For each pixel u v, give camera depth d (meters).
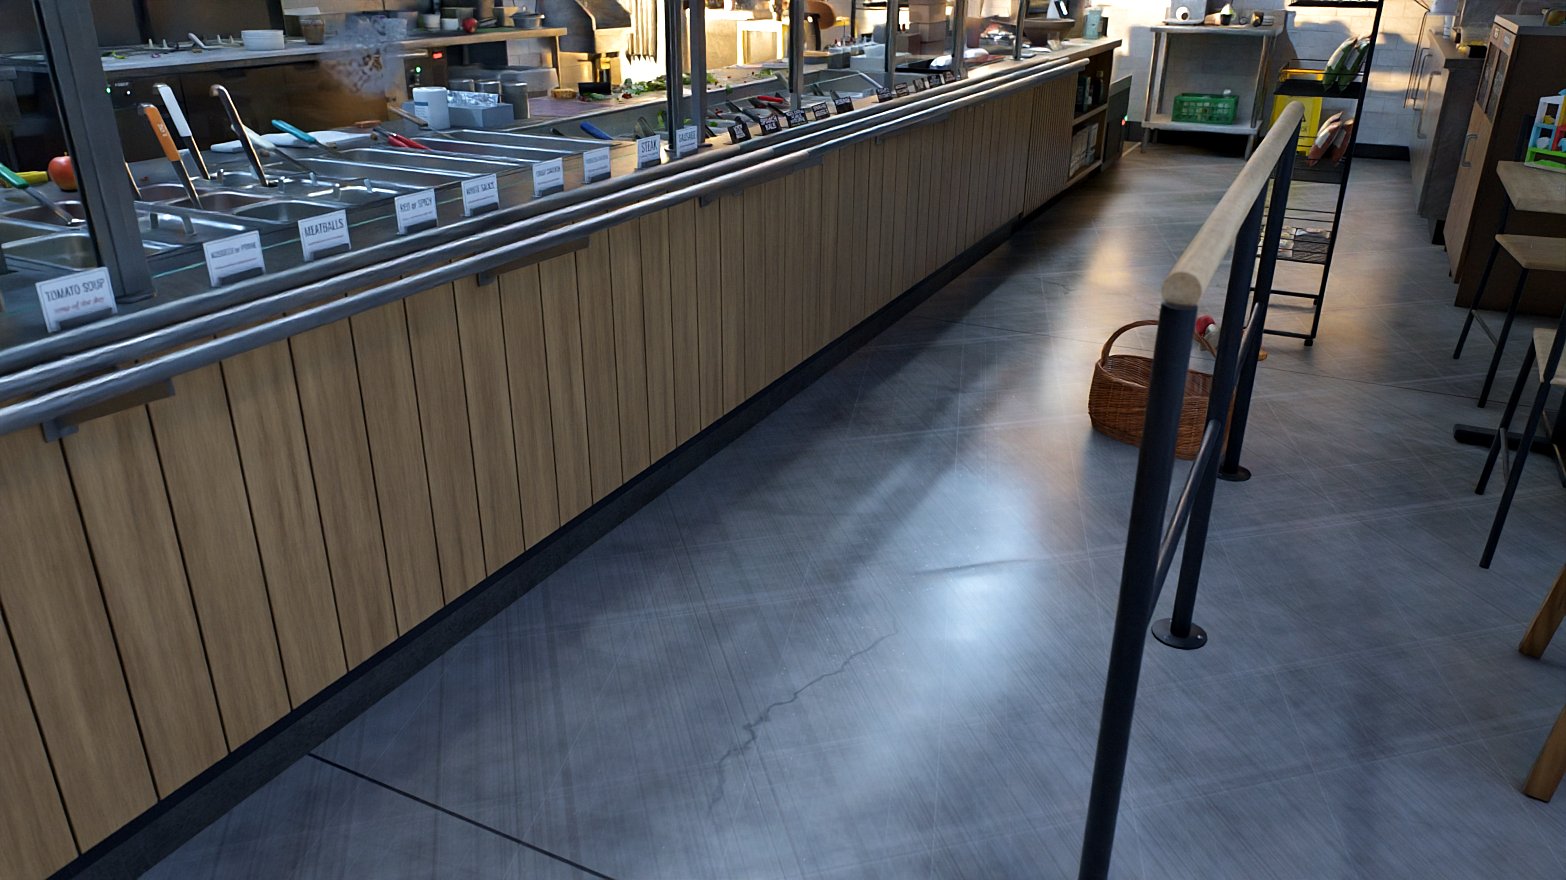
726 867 1.693
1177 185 6.818
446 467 2.039
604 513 2.639
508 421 2.176
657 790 1.848
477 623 2.284
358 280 1.578
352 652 1.911
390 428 1.895
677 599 2.397
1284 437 3.230
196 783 1.692
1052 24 5.860
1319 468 3.034
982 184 4.742
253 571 1.693
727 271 2.862
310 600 1.805
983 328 4.164
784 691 2.099
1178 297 1.192
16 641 1.387
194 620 1.615
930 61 4.690
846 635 2.274
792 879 1.672
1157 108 8.211
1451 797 1.844
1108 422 3.196
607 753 1.933
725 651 2.219
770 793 1.843
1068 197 6.456
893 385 3.604
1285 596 2.423
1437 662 2.199
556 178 2.202
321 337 1.728
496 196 2.055
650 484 2.807
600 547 2.606
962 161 4.439
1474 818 1.799
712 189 2.238
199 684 1.642
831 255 3.441
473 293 2.020
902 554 2.584
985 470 3.010
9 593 1.369
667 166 2.413
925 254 4.240
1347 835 1.763
